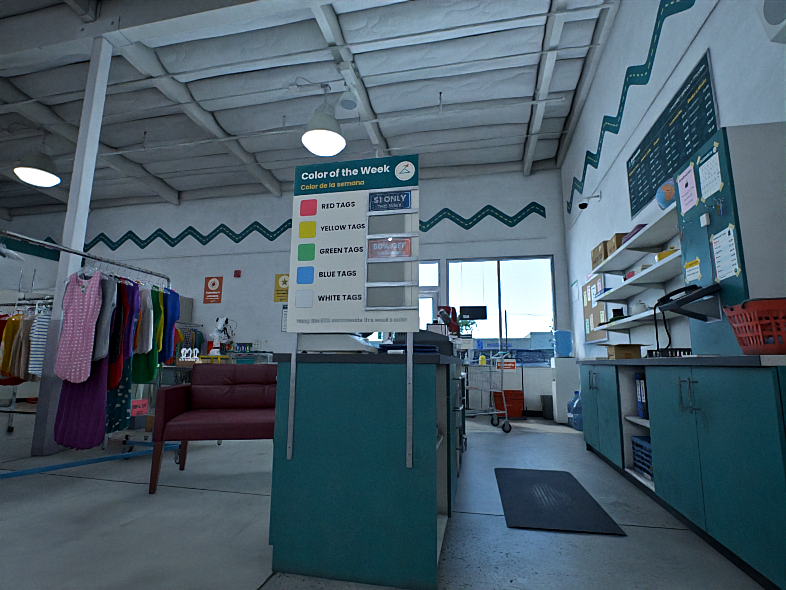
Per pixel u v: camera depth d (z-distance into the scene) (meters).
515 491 2.695
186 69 5.171
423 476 1.585
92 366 2.836
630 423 2.975
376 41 4.395
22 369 3.896
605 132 4.620
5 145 7.038
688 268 2.160
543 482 2.906
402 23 4.471
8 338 3.979
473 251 7.251
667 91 3.092
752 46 2.117
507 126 6.319
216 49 4.899
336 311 1.759
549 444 4.331
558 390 5.878
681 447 2.053
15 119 6.282
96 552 1.779
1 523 2.062
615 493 2.689
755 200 1.750
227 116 6.123
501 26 4.551
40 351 3.953
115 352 2.877
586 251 5.590
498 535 2.023
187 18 3.975
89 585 1.515
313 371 1.749
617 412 3.031
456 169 7.470
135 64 4.800
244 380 3.210
